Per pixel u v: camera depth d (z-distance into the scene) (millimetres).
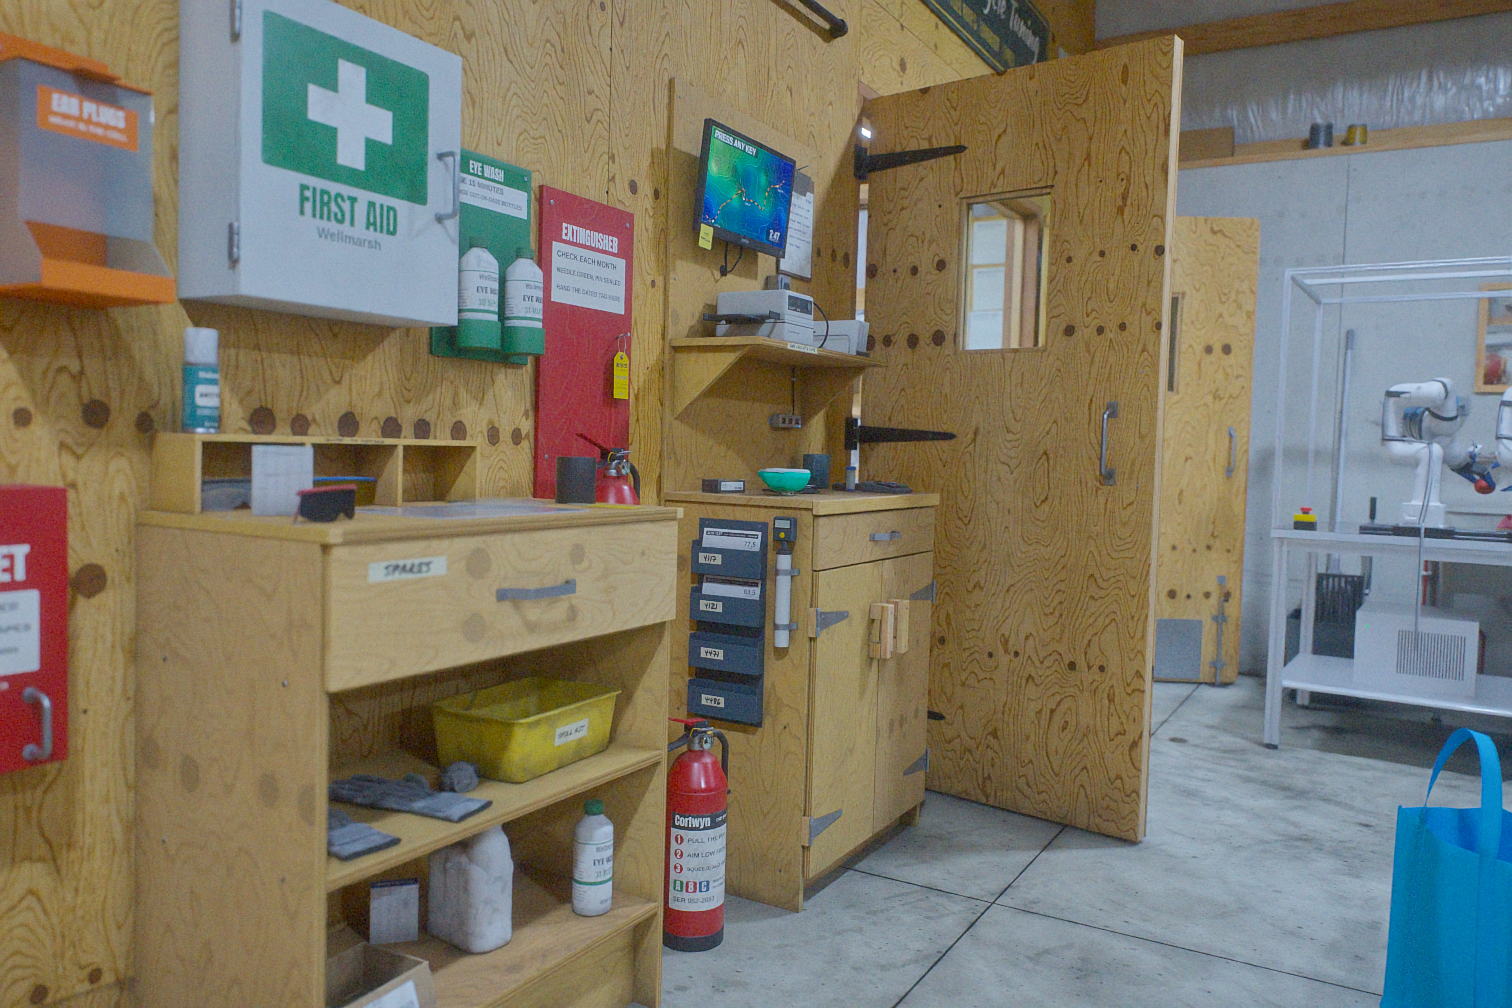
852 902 2548
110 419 1510
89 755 1508
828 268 3321
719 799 2286
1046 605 3118
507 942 1842
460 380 2061
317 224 1613
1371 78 5191
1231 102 5486
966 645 3283
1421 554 3679
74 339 1464
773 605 2492
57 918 1482
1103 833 3022
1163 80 2883
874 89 3535
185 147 1564
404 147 1743
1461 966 1890
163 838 1531
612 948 2002
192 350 1538
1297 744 4090
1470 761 3926
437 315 1819
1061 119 3065
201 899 1493
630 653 2048
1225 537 5079
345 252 1657
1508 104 4935
